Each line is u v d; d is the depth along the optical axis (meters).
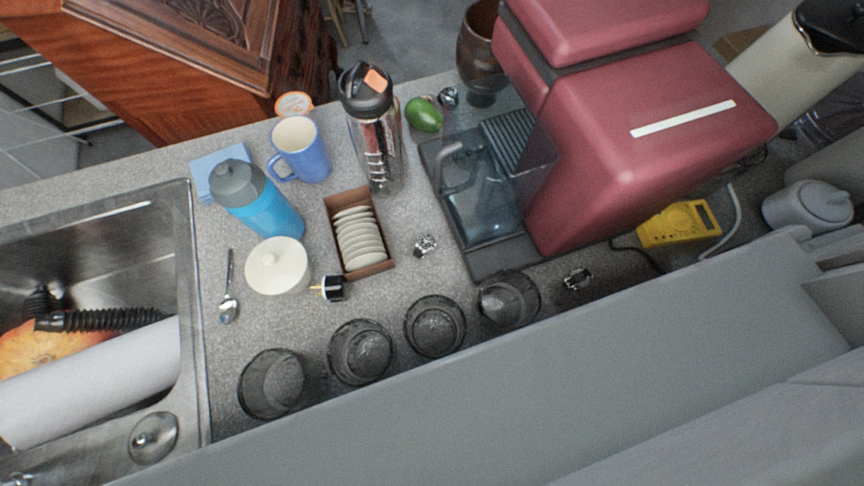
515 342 0.212
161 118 0.949
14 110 1.487
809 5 0.412
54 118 1.677
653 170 0.284
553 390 0.200
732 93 0.312
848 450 0.102
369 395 0.201
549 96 0.341
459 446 0.190
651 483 0.119
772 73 0.443
